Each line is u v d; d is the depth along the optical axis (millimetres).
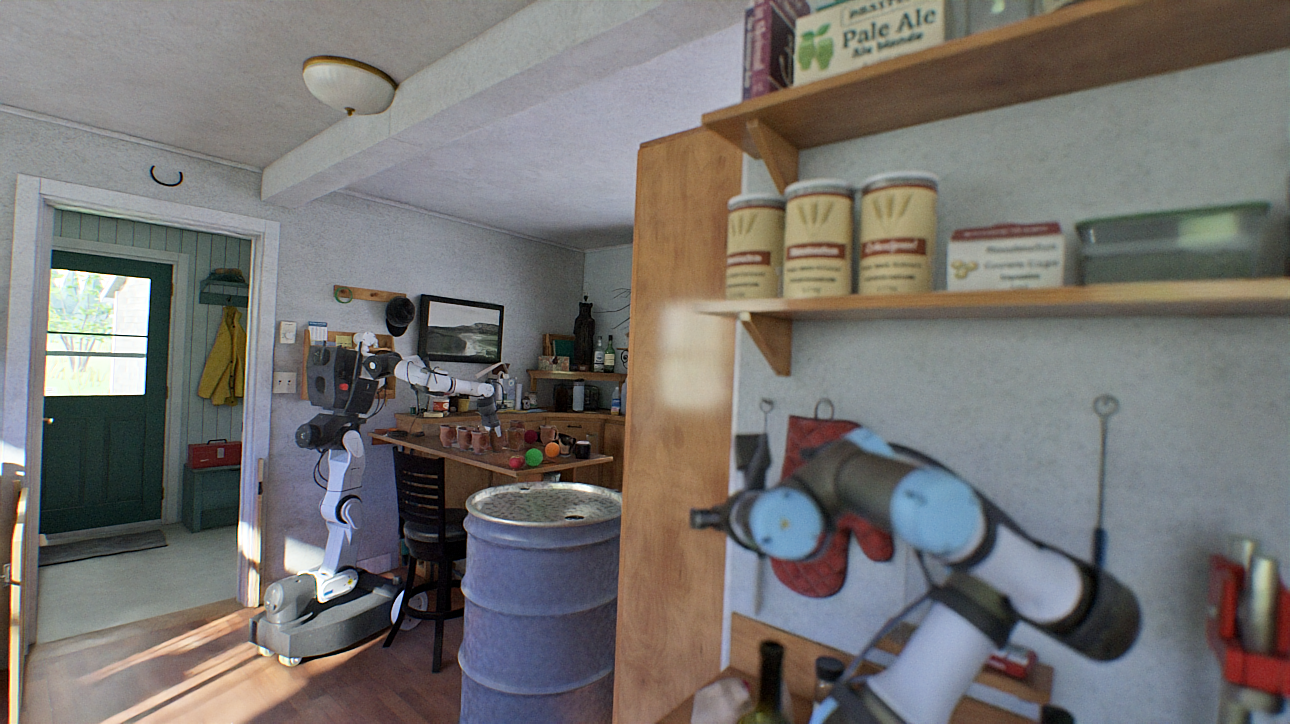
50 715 1966
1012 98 758
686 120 2138
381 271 3434
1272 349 607
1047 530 736
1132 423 684
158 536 3852
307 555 3146
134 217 2577
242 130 2400
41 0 1489
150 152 2558
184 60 1808
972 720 773
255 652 2483
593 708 1949
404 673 2390
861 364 904
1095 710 695
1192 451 647
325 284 3184
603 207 3426
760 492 585
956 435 812
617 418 3977
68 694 2092
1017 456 762
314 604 2633
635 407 1400
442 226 3746
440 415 3414
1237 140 629
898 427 864
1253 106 621
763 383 1017
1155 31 591
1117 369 695
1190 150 656
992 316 748
